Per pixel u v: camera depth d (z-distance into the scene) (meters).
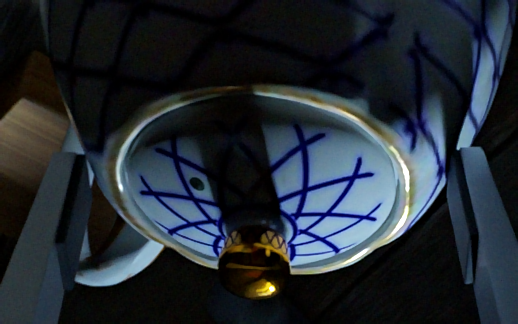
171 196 0.245
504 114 0.451
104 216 0.478
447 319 0.578
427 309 0.571
